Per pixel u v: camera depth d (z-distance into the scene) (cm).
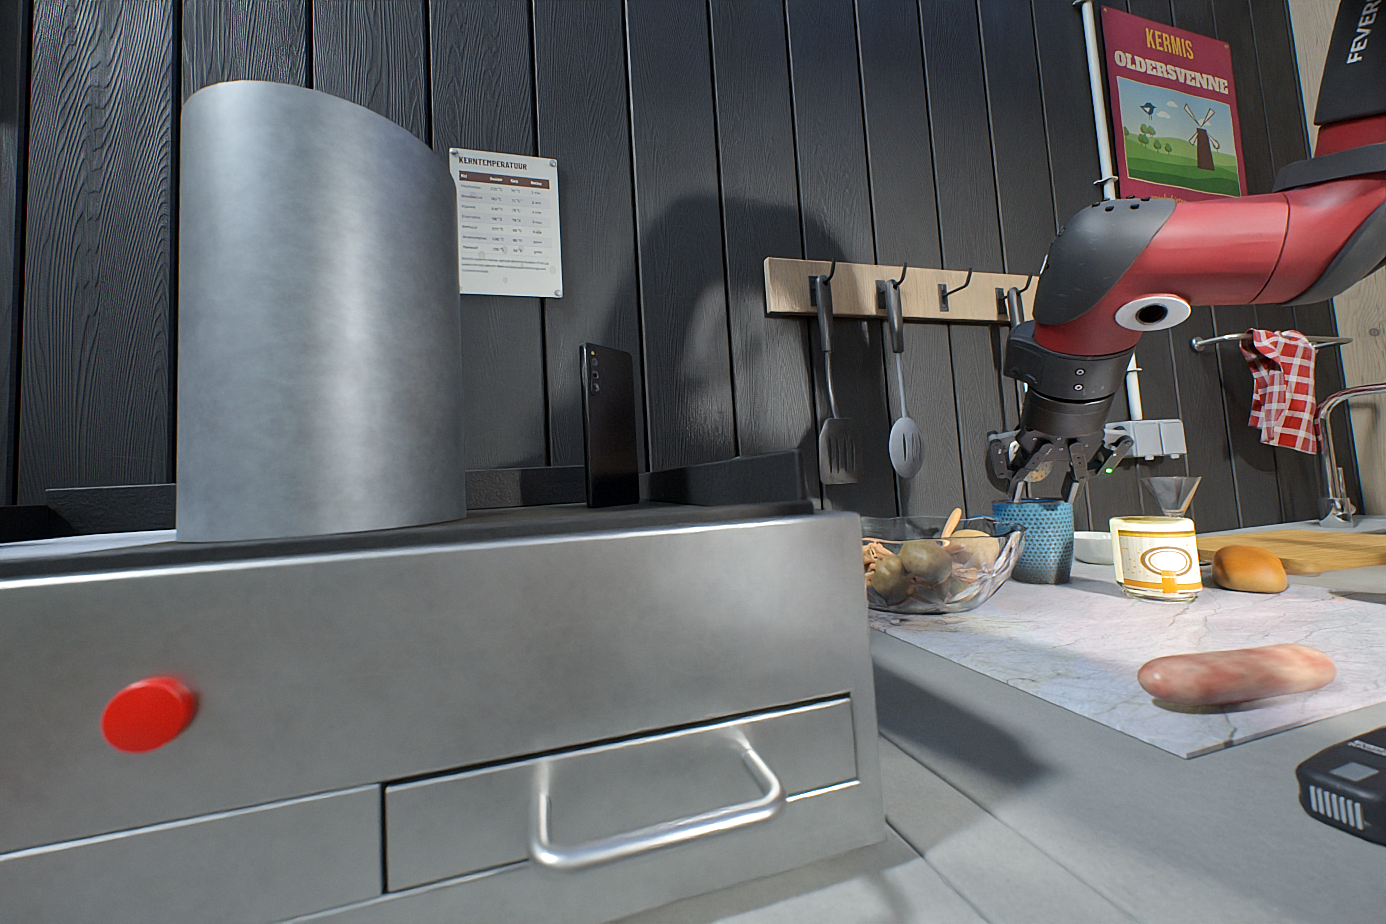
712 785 18.2
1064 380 48.7
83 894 13.5
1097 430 51.5
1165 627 45.3
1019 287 89.7
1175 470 99.3
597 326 70.9
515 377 67.4
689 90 77.7
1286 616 46.5
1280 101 118.8
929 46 91.4
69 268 55.6
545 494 58.2
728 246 77.3
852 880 19.7
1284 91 119.5
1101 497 93.5
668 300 74.0
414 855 15.5
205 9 61.2
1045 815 22.7
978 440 87.1
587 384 44.0
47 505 46.3
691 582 18.7
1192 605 51.4
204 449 27.2
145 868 13.9
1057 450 56.1
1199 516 100.1
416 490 31.4
